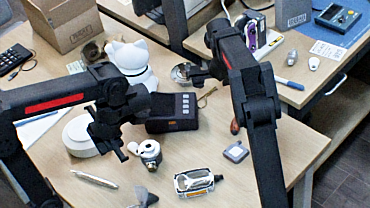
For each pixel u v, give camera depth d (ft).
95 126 4.118
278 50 5.438
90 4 5.881
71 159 5.014
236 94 3.524
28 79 5.839
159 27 6.082
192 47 5.639
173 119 4.915
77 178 4.858
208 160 4.804
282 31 5.600
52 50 6.114
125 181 4.768
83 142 4.928
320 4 5.836
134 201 4.616
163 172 4.780
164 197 4.604
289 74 5.195
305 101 4.986
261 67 3.522
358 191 7.171
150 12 5.943
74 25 5.909
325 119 7.145
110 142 4.202
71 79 3.690
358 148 7.636
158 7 6.273
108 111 3.902
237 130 4.910
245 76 3.567
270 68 3.517
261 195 3.718
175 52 5.951
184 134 5.039
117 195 4.679
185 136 5.022
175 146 4.958
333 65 5.199
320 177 7.401
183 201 4.553
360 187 7.208
